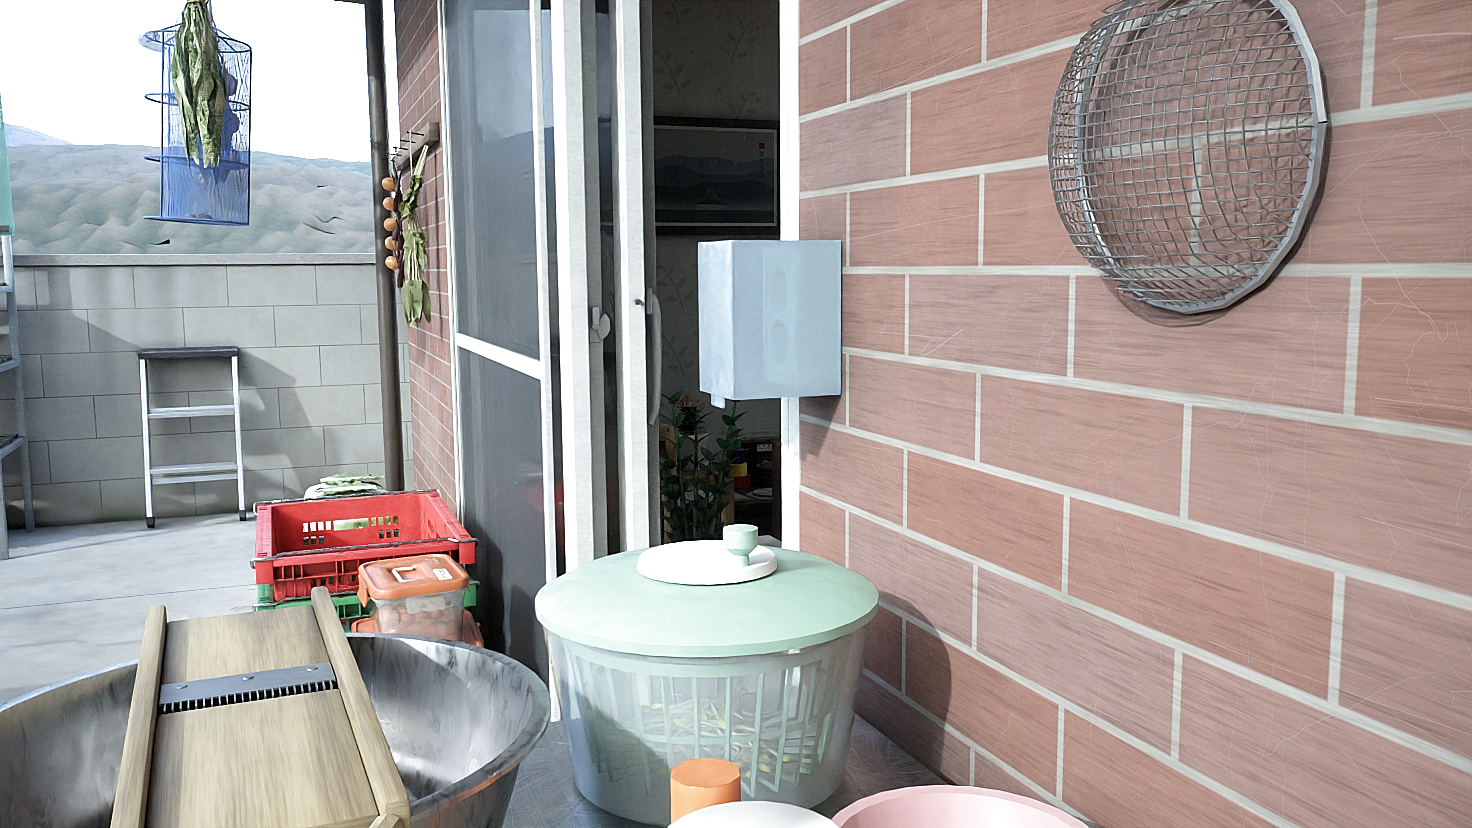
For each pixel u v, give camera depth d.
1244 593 0.589
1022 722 0.777
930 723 0.891
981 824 0.684
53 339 5.250
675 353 4.553
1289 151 0.549
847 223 0.976
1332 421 0.534
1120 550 0.676
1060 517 0.727
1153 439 0.645
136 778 0.542
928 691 0.891
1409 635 0.503
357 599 2.611
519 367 2.402
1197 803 0.628
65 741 0.732
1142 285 0.608
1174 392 0.628
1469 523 0.475
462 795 0.585
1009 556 0.781
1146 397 0.649
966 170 0.805
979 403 0.805
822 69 1.005
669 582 0.797
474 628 2.426
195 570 4.520
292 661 0.733
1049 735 0.750
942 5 0.822
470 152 2.894
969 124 0.799
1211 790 0.618
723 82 4.502
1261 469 0.575
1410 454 0.498
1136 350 0.654
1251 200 0.572
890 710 0.950
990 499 0.799
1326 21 0.526
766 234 4.611
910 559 0.907
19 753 0.701
